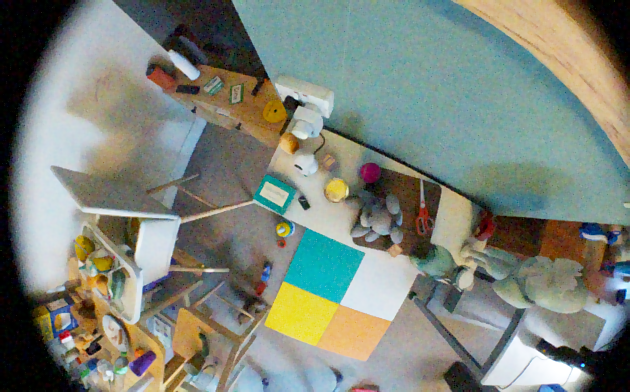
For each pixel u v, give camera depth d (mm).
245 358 1171
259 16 222
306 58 302
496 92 184
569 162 188
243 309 1082
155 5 323
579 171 185
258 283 1198
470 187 528
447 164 470
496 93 185
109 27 356
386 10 156
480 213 591
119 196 448
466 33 137
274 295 1195
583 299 175
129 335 461
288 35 253
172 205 1215
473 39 139
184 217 716
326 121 574
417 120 352
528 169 277
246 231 1212
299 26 226
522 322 407
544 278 245
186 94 741
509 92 170
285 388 1158
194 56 626
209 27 415
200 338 709
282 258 1206
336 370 1168
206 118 1077
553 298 223
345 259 1200
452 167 470
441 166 502
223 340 743
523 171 294
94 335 455
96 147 535
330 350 1172
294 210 599
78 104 388
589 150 144
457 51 164
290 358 1173
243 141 1236
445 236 595
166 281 1195
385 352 1174
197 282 1123
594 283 403
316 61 302
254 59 549
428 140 405
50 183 362
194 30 439
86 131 464
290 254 1207
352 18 185
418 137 416
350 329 1179
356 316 1183
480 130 272
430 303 975
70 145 412
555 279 223
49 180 356
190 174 1126
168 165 1058
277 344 1178
